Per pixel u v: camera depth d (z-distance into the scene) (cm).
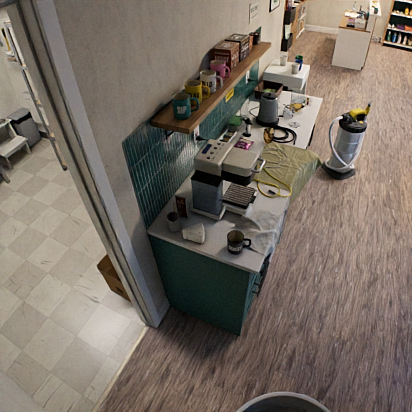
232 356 190.7
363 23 482.4
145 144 132.5
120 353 194.4
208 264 150.3
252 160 143.4
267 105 211.2
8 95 352.4
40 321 211.3
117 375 183.5
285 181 177.2
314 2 675.4
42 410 157.7
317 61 559.6
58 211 294.9
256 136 212.8
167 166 157.4
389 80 495.3
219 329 204.7
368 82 487.5
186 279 174.2
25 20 68.8
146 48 112.2
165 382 180.3
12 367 185.3
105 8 86.8
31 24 68.9
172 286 191.2
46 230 277.2
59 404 169.3
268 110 213.5
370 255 240.6
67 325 209.2
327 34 700.9
